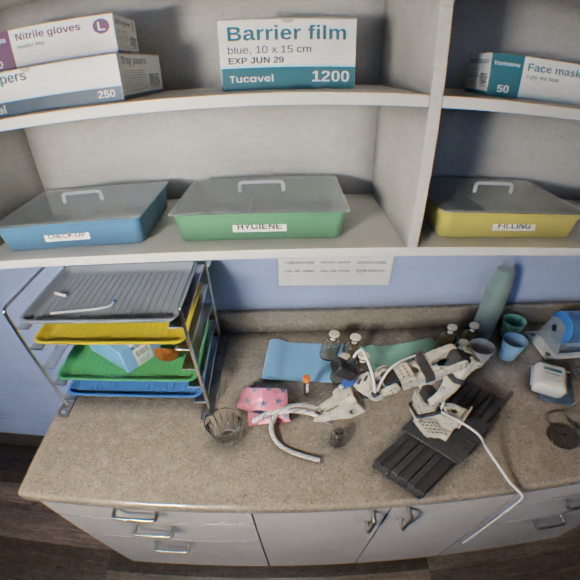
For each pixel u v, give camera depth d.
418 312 1.131
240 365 1.055
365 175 0.858
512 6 0.598
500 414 0.873
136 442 0.835
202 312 1.002
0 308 1.126
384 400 0.935
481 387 0.907
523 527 1.013
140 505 0.703
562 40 0.634
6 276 1.042
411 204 0.604
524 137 0.786
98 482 0.740
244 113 0.761
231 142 0.803
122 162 0.823
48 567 1.219
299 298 1.116
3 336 1.213
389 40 0.618
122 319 0.731
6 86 0.485
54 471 0.756
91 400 0.942
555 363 1.012
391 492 0.720
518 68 0.523
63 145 0.787
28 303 1.114
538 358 1.034
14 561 1.222
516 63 0.518
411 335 1.147
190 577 1.232
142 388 0.940
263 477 0.761
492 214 0.634
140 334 0.821
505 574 1.177
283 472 0.771
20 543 1.292
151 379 0.857
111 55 0.466
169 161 0.827
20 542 1.296
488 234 0.669
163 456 0.804
